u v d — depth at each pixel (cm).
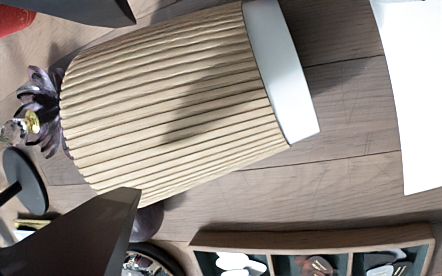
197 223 26.4
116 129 12.4
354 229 21.1
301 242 21.6
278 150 14.0
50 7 7.3
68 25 22.2
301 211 22.3
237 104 11.7
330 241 20.7
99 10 8.2
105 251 7.5
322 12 16.0
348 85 17.3
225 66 11.3
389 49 15.4
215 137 12.5
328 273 22.7
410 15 13.9
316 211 21.8
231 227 25.2
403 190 18.7
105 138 12.7
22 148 32.3
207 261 27.0
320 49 17.0
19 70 26.8
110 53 13.3
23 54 25.6
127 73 12.2
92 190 29.8
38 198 33.7
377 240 19.0
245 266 25.9
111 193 11.0
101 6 7.9
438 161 16.8
